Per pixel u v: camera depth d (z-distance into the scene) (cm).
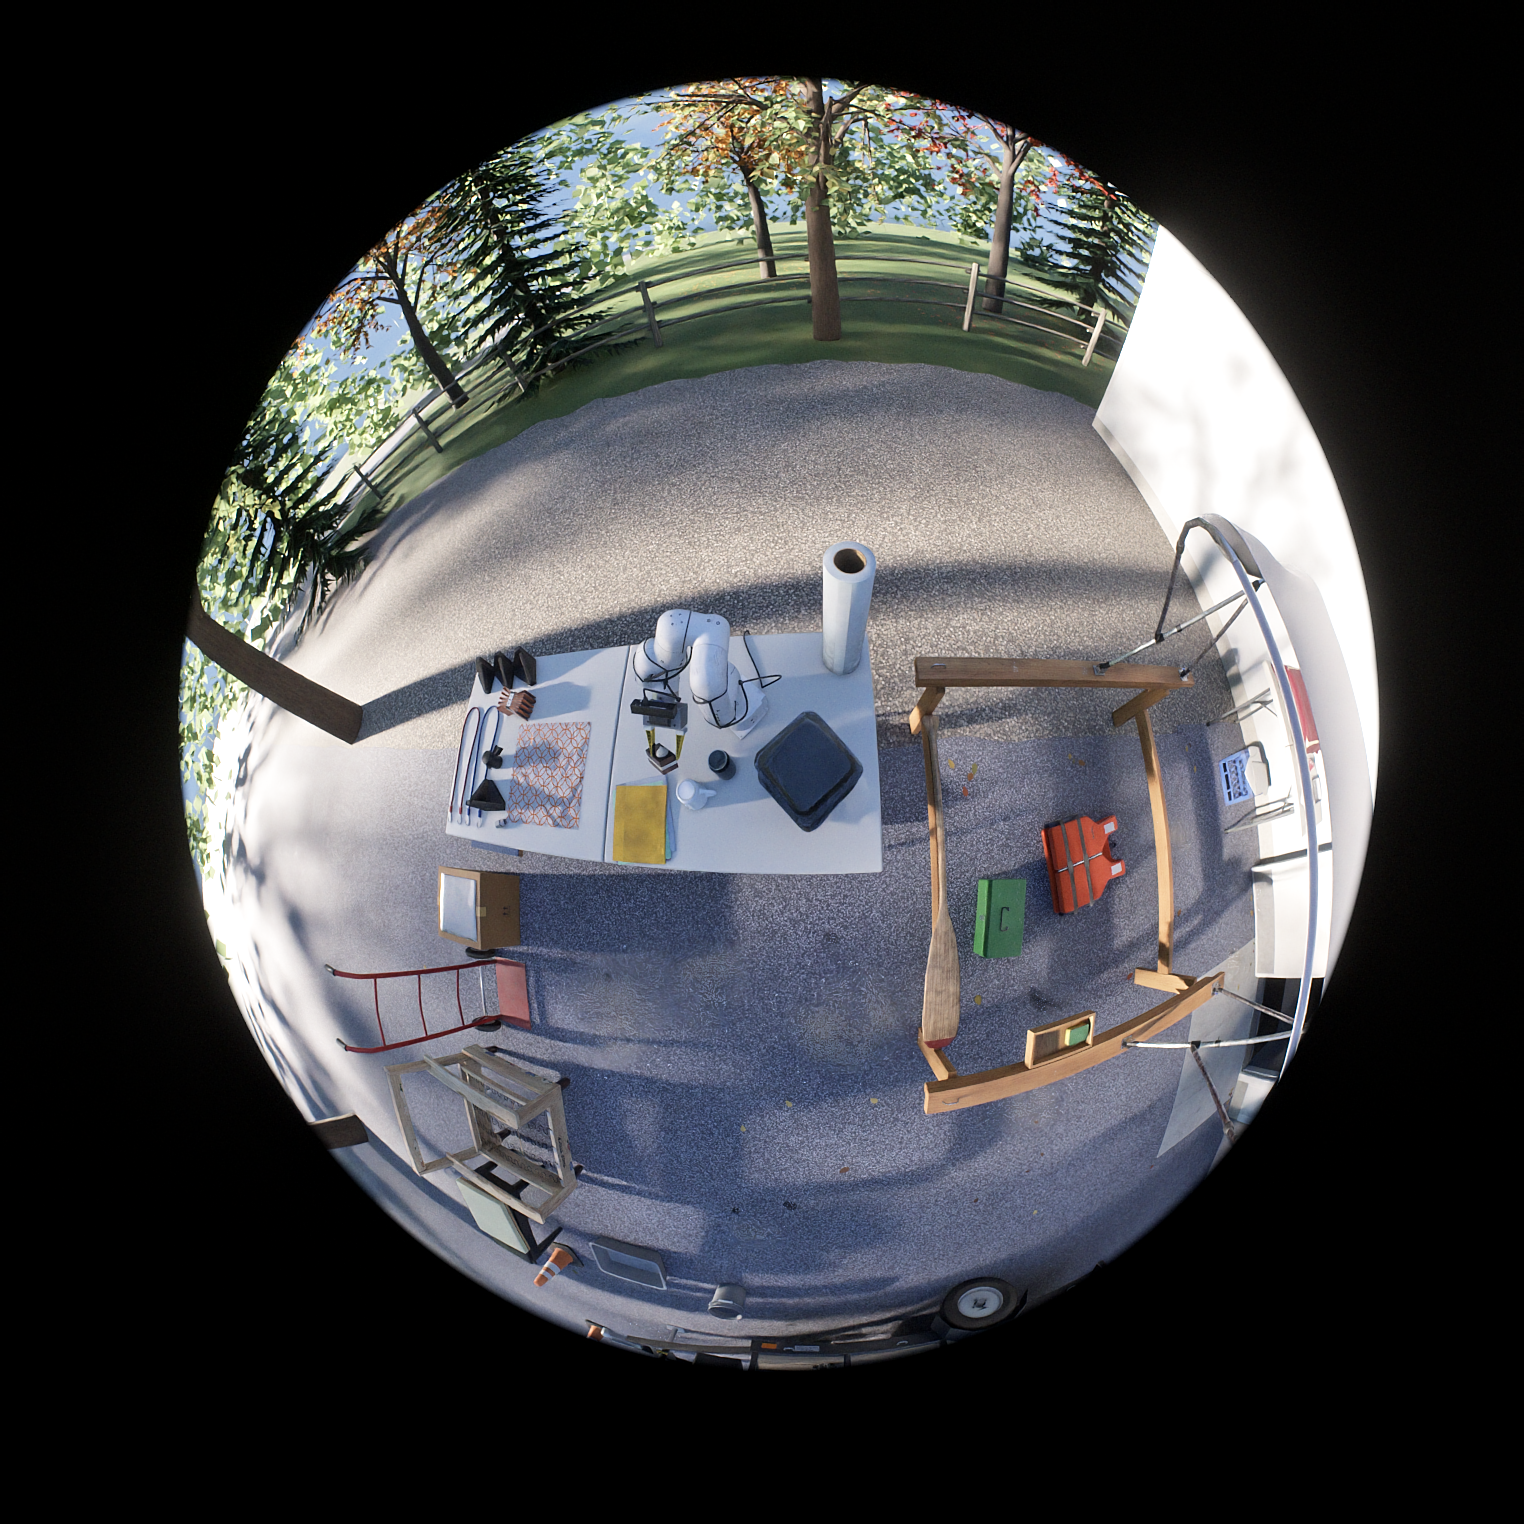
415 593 298.2
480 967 159.8
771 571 235.8
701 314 394.1
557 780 124.5
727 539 249.4
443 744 224.6
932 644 208.7
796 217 158.6
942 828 146.5
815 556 236.7
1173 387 143.5
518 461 350.6
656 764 107.8
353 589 357.7
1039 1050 89.7
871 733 119.0
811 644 131.1
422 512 372.9
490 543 295.8
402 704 246.0
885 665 207.2
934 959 130.5
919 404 297.2
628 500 279.8
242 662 94.9
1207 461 142.6
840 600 91.1
